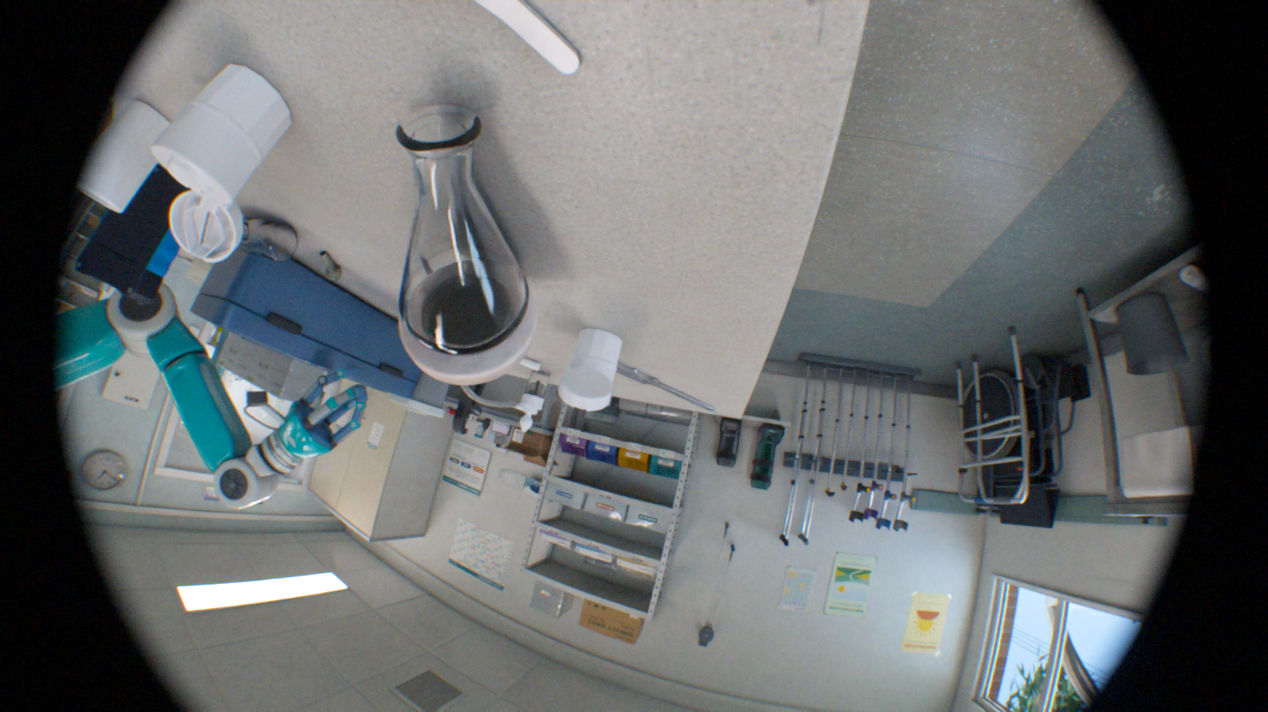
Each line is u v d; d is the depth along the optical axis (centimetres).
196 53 7.7
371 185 17.9
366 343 47.0
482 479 264.3
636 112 11.1
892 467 196.7
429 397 69.4
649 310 27.3
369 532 206.4
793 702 156.2
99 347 18.3
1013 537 135.4
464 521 255.0
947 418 197.6
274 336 32.9
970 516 169.5
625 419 257.5
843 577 180.9
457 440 283.1
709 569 204.9
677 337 31.3
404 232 23.2
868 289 136.3
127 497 102.2
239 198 21.4
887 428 208.3
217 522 161.5
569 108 11.4
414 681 133.5
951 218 86.0
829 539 193.0
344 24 8.0
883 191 88.2
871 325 163.2
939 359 173.7
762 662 172.5
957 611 149.1
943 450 191.2
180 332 27.4
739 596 193.5
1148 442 45.8
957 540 166.9
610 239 19.3
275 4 6.7
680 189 14.4
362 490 221.1
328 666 114.0
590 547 192.6
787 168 11.7
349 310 43.4
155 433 124.0
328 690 99.4
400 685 125.5
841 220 105.7
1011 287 100.0
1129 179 42.8
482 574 235.3
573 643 202.7
